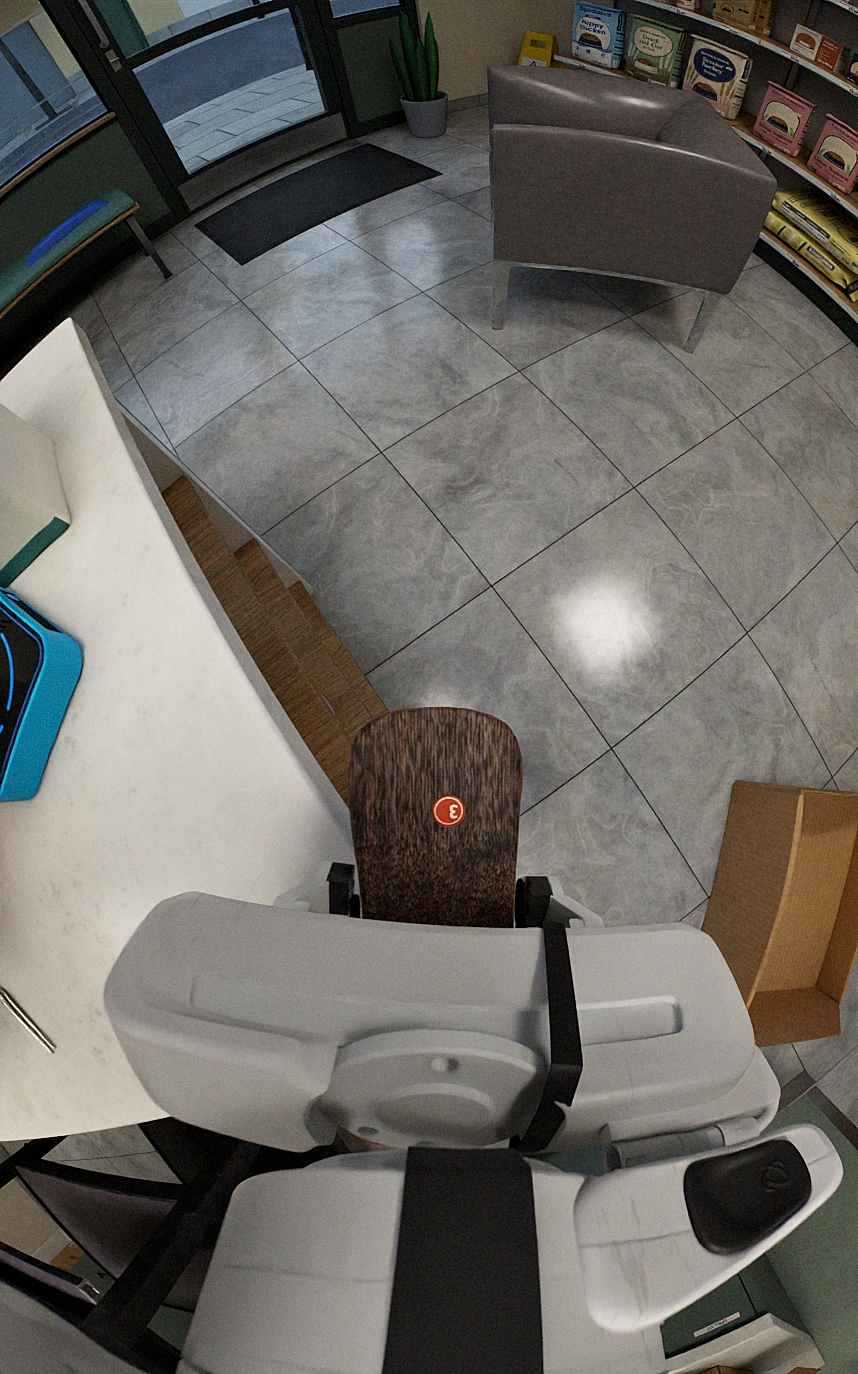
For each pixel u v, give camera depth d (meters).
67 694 0.305
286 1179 0.053
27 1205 0.927
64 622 0.322
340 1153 0.869
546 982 0.127
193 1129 0.915
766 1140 0.052
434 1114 0.094
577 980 0.127
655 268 0.947
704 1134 0.075
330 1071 0.093
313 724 0.565
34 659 0.277
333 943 0.141
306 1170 0.055
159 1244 0.332
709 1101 0.085
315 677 0.841
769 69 0.568
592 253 0.952
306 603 1.150
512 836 0.181
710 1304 0.223
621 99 0.703
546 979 0.128
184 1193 0.474
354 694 0.830
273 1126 0.091
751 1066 0.093
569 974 0.125
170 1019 0.092
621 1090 0.086
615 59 0.894
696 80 0.749
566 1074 0.087
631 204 0.762
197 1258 0.429
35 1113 0.268
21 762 0.279
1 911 0.299
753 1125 0.072
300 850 0.279
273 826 0.283
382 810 0.183
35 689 0.273
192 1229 0.050
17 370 0.386
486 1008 0.119
